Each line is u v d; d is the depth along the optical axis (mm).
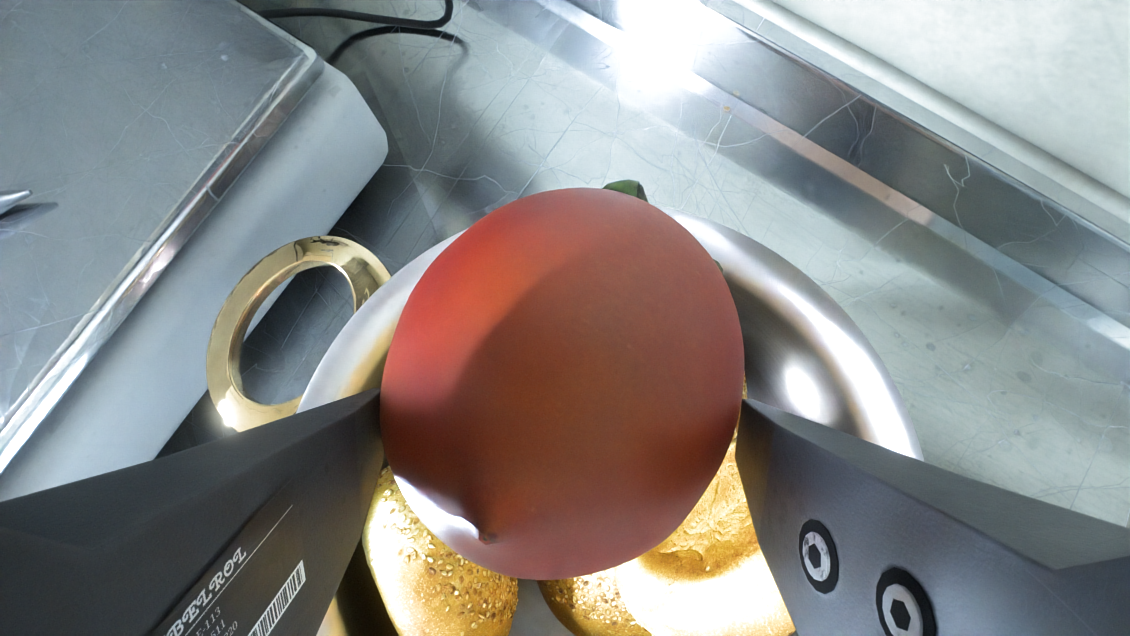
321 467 77
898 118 253
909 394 278
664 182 304
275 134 237
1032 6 199
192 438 290
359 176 280
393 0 332
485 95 318
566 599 237
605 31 318
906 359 281
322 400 193
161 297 228
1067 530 53
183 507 53
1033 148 244
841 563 72
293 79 223
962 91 244
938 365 280
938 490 62
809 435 81
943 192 273
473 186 308
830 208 297
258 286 218
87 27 230
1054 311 282
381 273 223
